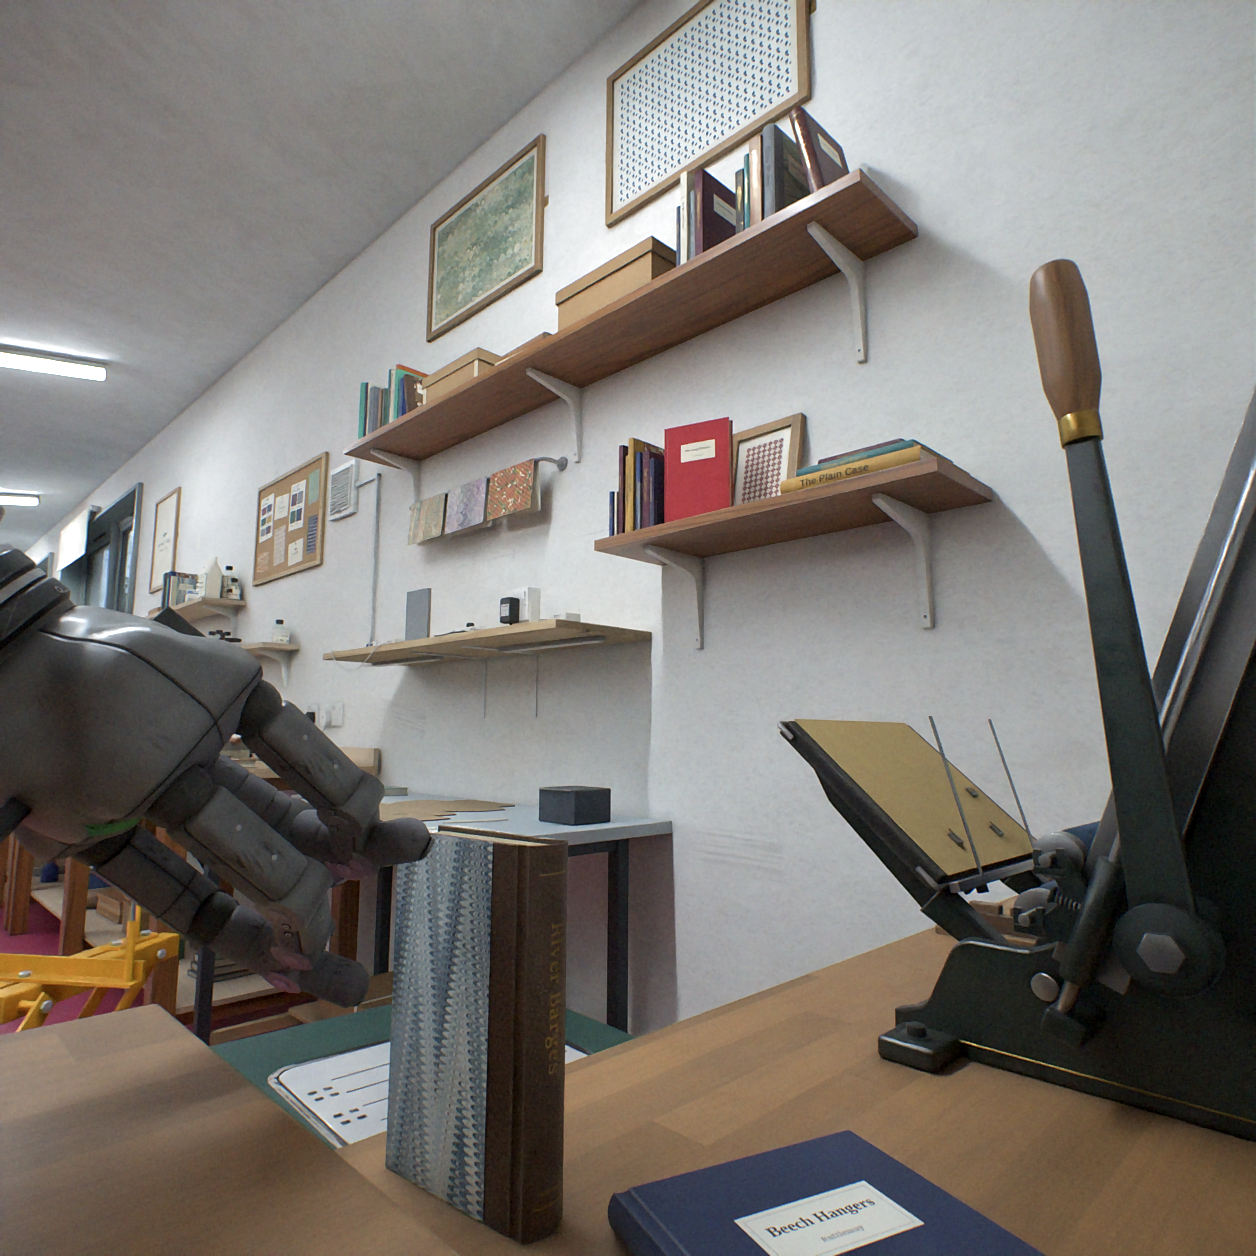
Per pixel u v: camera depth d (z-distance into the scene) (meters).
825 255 1.556
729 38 1.879
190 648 0.284
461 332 2.639
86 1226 0.213
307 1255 0.202
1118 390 1.234
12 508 6.818
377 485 2.940
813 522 1.495
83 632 0.276
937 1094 0.518
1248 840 0.473
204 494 4.434
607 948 1.780
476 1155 0.384
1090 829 0.560
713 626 1.763
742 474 1.710
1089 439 0.478
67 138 2.428
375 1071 0.977
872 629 1.491
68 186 2.653
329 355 3.388
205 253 3.142
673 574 1.863
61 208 2.767
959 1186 0.412
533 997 0.376
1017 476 1.330
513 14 2.128
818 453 1.610
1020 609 1.307
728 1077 0.541
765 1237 0.340
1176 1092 0.486
